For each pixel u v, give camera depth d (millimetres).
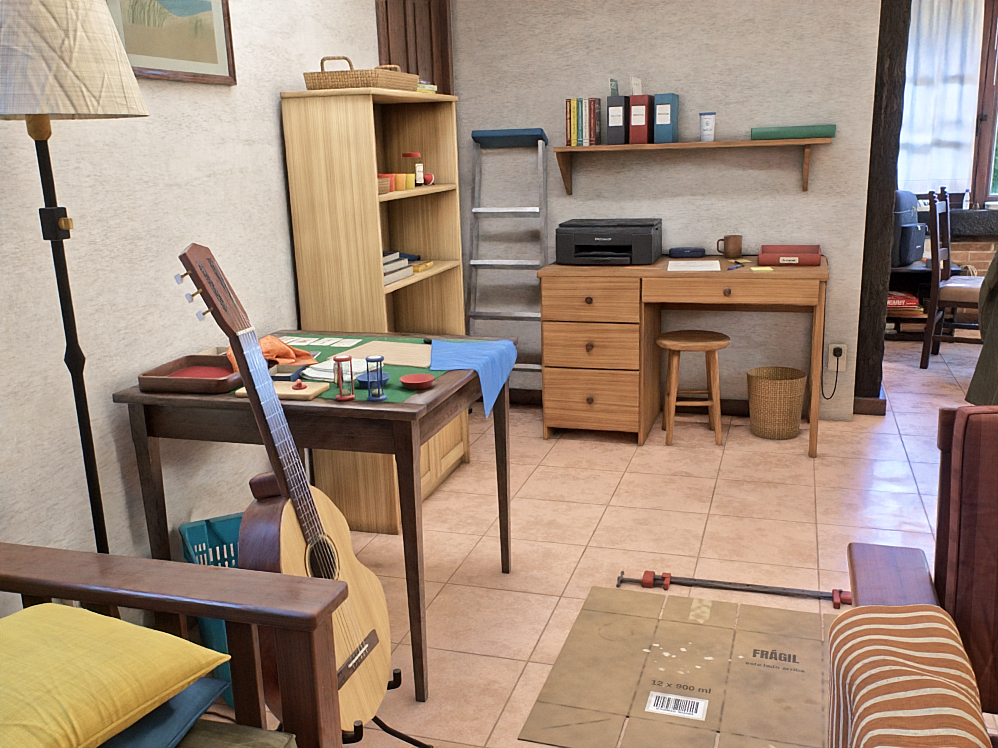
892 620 1300
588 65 4189
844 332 4146
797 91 3965
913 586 1432
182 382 2201
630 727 2095
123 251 2282
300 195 2956
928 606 1315
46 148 1714
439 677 2319
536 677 2305
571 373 3977
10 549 1673
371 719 1981
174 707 1349
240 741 1411
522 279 4525
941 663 1194
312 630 1409
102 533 1897
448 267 3514
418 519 2110
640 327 3860
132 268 2315
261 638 1705
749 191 4119
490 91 4348
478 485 3594
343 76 2900
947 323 5349
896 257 5681
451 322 3705
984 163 6025
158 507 2314
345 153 2877
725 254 4117
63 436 2122
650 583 2730
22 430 2010
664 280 3763
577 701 2196
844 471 3622
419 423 2114
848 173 3984
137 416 2248
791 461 3748
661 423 4292
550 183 4370
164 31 2380
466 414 3784
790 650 2384
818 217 4062
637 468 3722
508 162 4404
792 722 2097
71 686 1191
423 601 2170
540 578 2819
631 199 4278
